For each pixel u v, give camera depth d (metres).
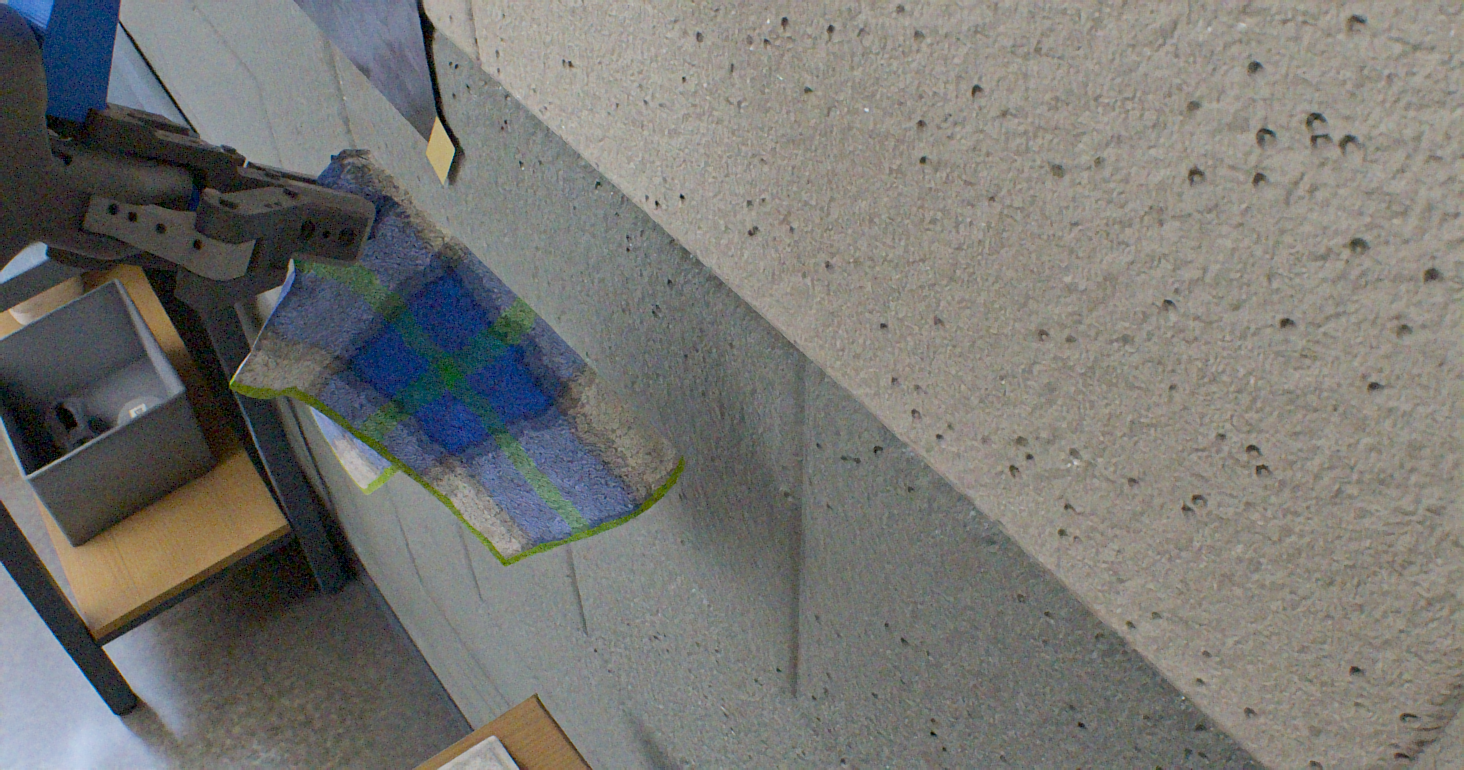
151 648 1.868
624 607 0.734
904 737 0.489
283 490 1.747
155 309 2.099
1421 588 0.239
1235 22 0.217
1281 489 0.261
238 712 1.796
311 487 1.961
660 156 0.429
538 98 0.492
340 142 0.789
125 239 0.283
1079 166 0.268
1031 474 0.337
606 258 0.510
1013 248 0.300
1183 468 0.285
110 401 1.947
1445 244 0.201
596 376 0.445
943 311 0.336
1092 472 0.314
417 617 1.596
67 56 0.279
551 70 0.469
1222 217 0.241
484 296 0.415
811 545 0.475
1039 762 0.407
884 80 0.310
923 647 0.438
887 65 0.306
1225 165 0.234
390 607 1.809
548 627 0.941
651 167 0.438
